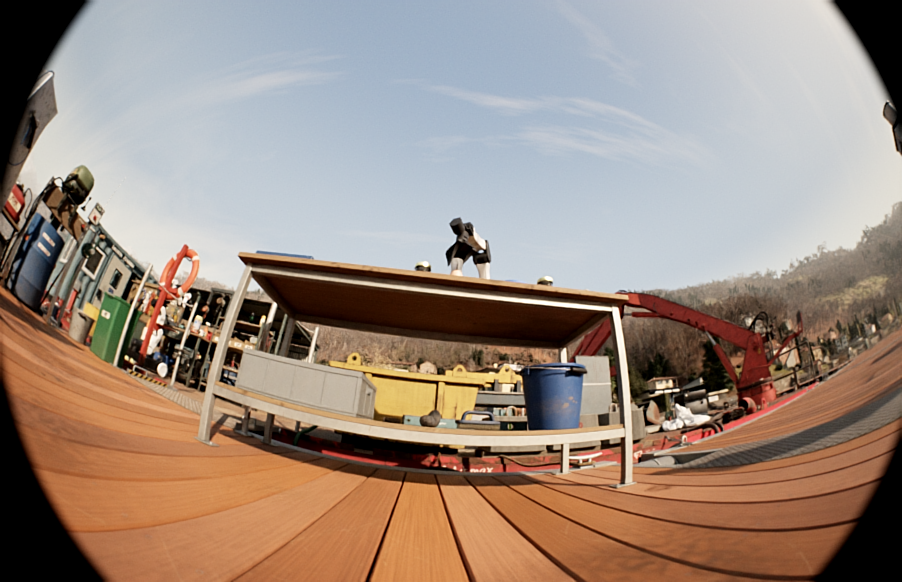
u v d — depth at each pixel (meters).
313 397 0.892
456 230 1.280
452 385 2.276
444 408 2.172
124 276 3.966
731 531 0.188
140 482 0.179
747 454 0.585
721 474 0.520
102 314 1.050
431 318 1.398
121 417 0.368
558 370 1.071
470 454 2.604
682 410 4.035
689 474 0.665
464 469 1.763
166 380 2.260
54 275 1.880
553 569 0.270
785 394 3.065
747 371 3.620
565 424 0.985
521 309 1.249
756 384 3.263
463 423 0.958
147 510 0.130
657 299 6.083
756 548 0.104
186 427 0.720
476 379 2.281
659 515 0.395
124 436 0.282
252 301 6.226
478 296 1.089
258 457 0.774
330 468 0.976
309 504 0.480
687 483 0.566
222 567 0.127
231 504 0.313
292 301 1.358
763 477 0.321
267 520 0.316
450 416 2.145
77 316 0.837
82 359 0.548
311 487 0.626
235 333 8.185
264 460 0.764
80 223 0.805
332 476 0.839
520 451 2.086
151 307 3.627
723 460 0.657
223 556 0.150
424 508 0.634
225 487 0.378
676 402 5.684
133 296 3.628
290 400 0.869
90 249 0.985
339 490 0.674
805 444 0.324
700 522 0.278
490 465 1.796
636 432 2.218
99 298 3.003
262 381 0.878
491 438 0.836
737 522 0.204
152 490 0.186
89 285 2.778
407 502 0.677
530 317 1.322
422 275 1.054
